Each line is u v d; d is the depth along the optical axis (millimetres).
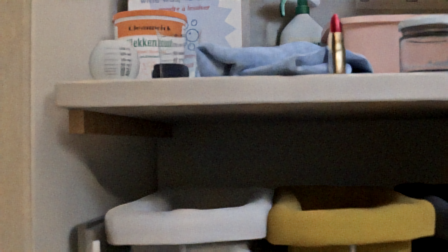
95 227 841
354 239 784
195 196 1238
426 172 1385
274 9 1427
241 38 1045
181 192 1236
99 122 875
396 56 1095
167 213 821
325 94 734
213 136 1428
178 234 801
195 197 1237
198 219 809
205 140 1429
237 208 830
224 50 784
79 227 834
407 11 1402
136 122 1083
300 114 1047
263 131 1419
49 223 792
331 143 1405
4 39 749
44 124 784
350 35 1113
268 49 803
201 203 1235
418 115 1166
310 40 1318
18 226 738
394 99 728
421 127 1389
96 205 987
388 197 1010
